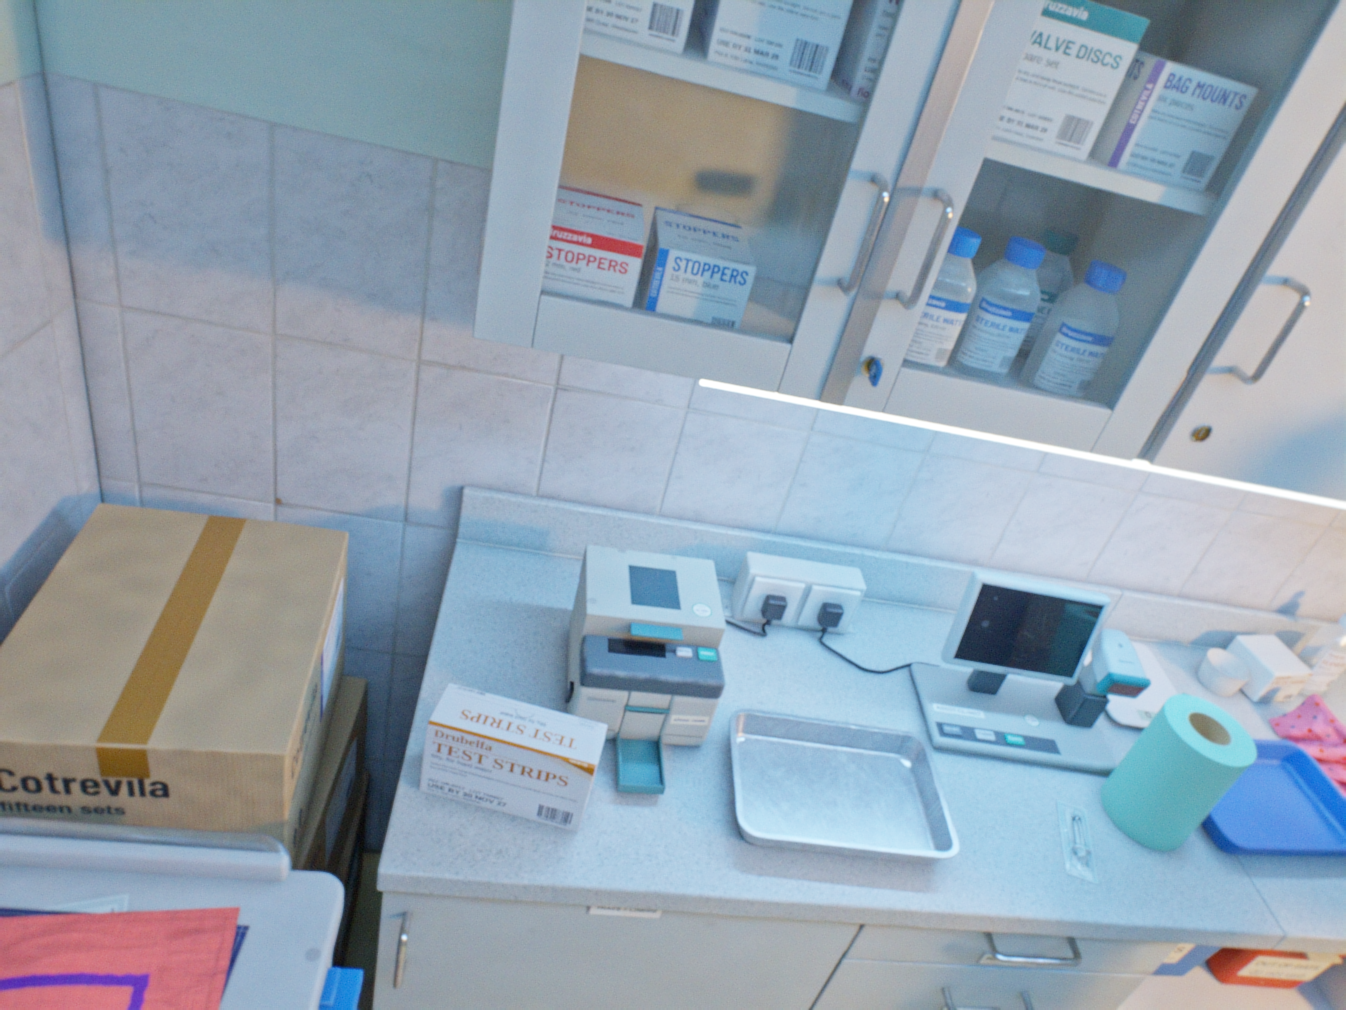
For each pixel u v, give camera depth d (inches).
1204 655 68.99
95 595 44.79
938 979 51.32
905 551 63.31
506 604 54.96
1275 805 56.70
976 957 50.26
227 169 45.83
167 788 40.41
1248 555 66.03
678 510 59.88
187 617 45.13
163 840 36.85
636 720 47.42
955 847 45.97
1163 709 49.98
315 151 45.68
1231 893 49.96
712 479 58.71
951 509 61.54
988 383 40.80
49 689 39.94
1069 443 42.66
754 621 59.18
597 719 46.94
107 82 43.24
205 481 55.95
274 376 52.45
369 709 68.06
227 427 54.00
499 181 34.00
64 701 39.64
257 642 44.98
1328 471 44.79
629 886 41.56
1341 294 39.29
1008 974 51.63
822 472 59.06
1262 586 67.93
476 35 43.32
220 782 40.70
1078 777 54.62
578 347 38.06
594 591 48.12
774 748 50.61
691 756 48.77
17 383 44.83
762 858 44.54
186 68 43.16
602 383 54.25
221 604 46.46
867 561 62.32
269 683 43.08
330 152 45.76
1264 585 67.88
